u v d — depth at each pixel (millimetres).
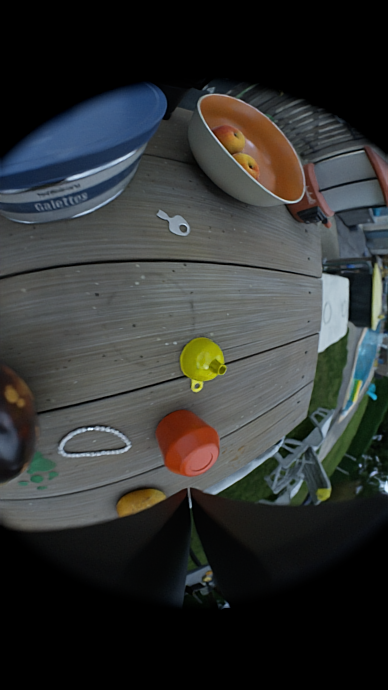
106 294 139
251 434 294
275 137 127
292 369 320
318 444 1896
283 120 800
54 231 104
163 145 124
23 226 88
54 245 108
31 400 85
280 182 170
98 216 119
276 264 240
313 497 1567
